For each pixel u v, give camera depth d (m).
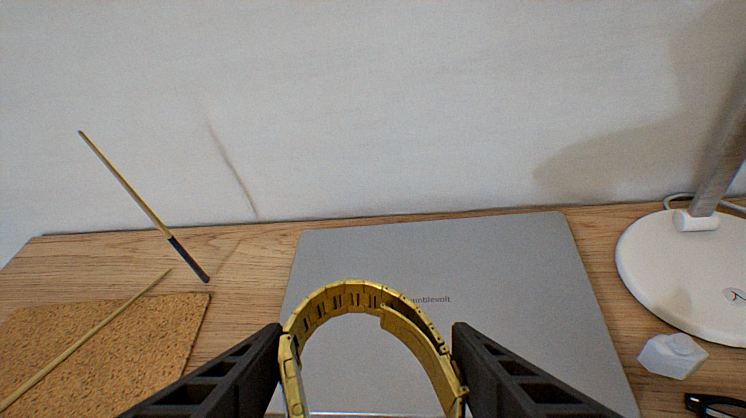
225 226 0.561
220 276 0.495
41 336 0.481
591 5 0.318
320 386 0.353
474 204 0.492
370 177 0.479
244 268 0.497
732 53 0.333
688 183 0.432
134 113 0.451
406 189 0.487
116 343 0.450
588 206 0.455
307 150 0.460
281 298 0.452
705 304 0.337
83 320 0.485
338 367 0.362
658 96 0.366
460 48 0.355
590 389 0.308
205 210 0.562
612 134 0.400
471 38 0.347
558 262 0.391
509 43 0.347
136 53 0.396
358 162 0.464
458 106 0.397
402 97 0.396
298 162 0.475
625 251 0.387
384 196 0.500
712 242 0.374
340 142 0.446
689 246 0.376
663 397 0.310
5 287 0.566
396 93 0.394
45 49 0.405
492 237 0.429
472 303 0.379
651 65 0.347
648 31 0.328
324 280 0.435
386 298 0.143
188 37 0.377
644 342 0.341
